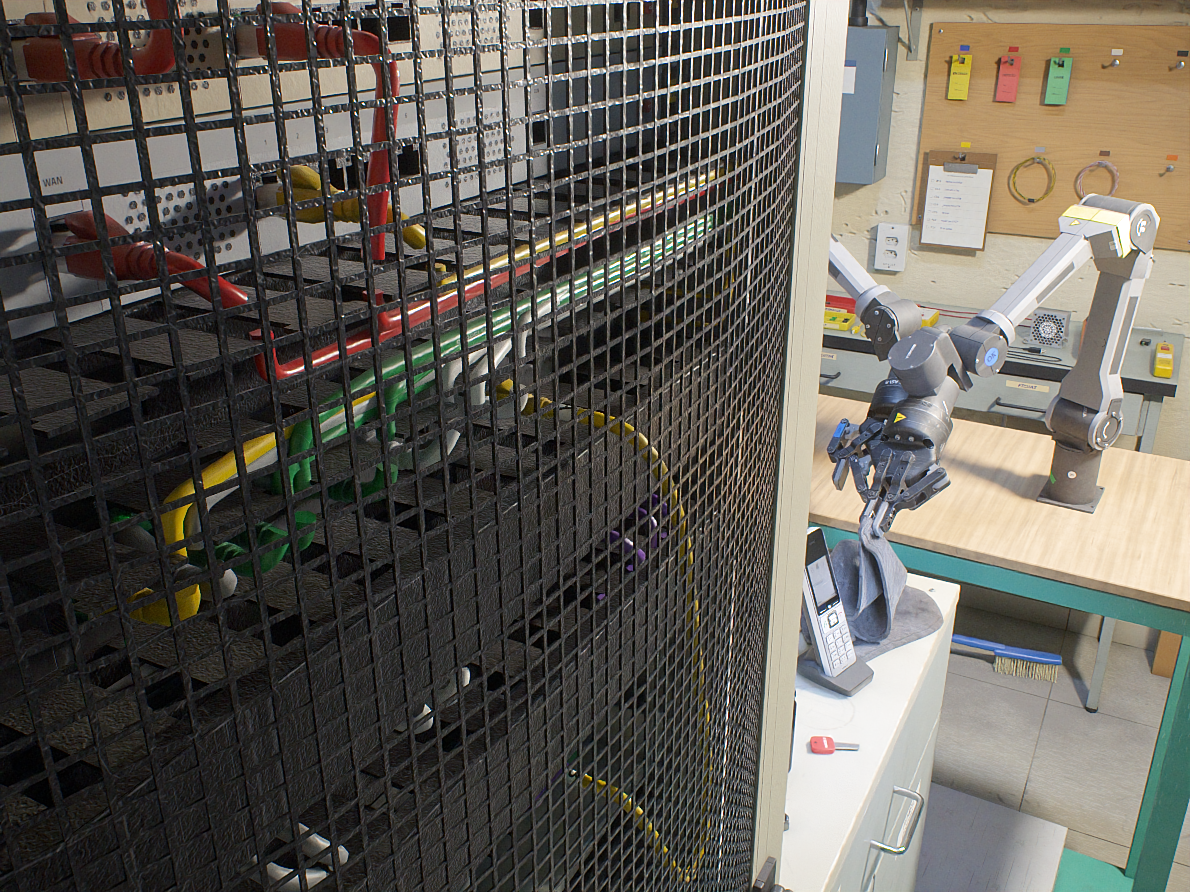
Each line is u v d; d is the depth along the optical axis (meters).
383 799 0.442
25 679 0.195
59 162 0.265
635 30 0.299
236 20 0.194
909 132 2.733
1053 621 3.001
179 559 0.252
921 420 1.324
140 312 0.294
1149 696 2.724
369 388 0.241
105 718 0.274
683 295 0.365
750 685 0.579
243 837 0.285
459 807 0.384
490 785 0.316
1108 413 1.515
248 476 0.220
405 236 0.311
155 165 0.289
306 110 0.210
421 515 0.264
